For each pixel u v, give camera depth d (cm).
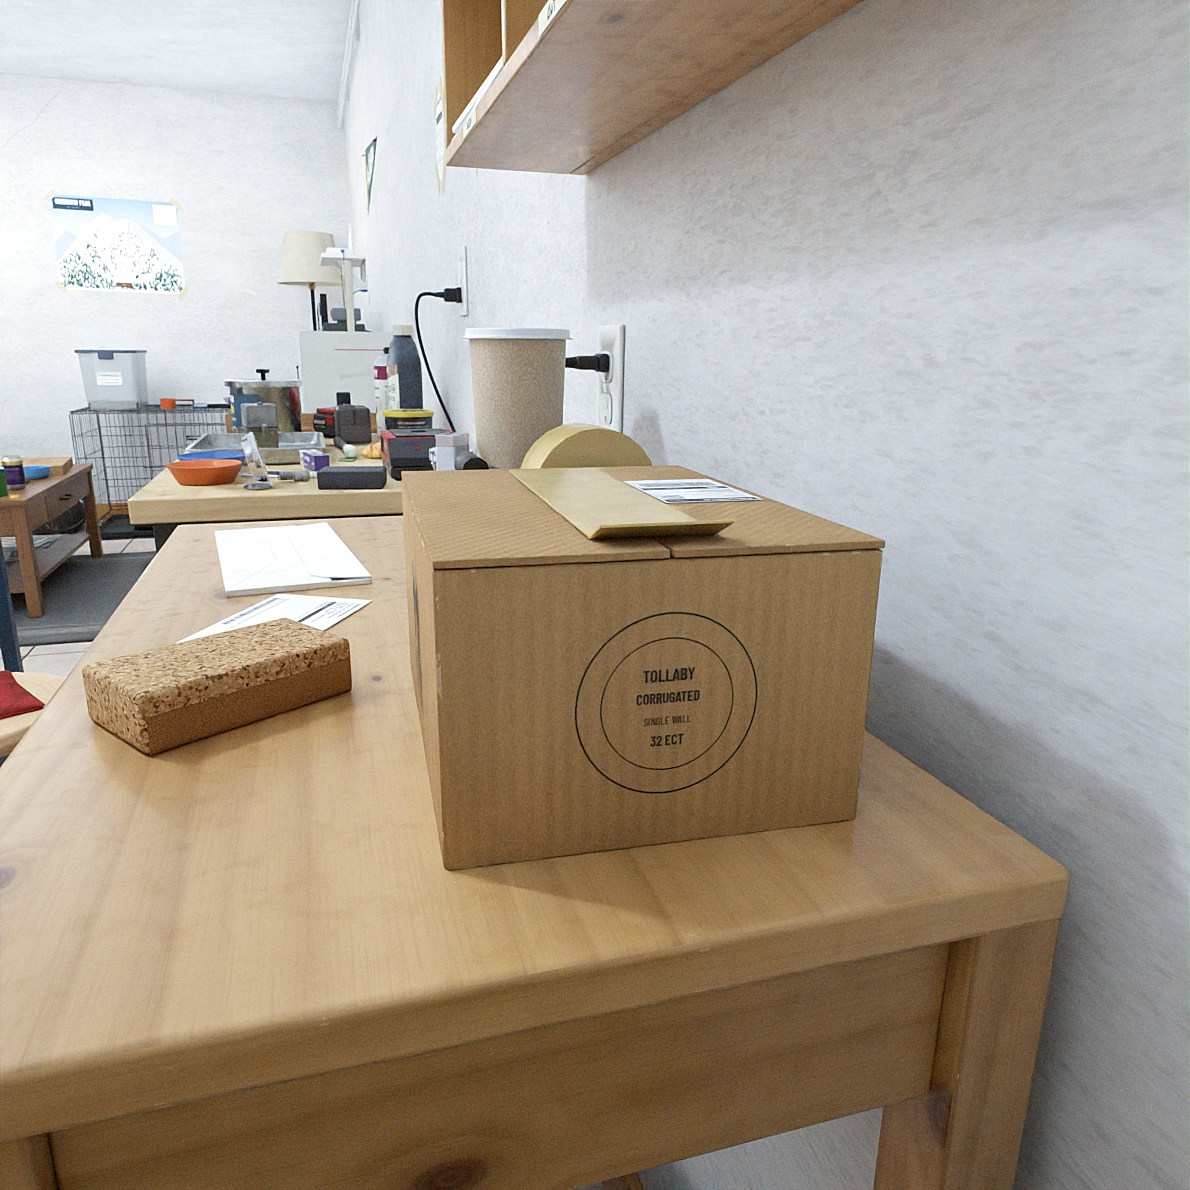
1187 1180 31.5
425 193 199.3
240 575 69.0
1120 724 32.9
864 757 40.0
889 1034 34.0
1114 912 33.7
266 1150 27.3
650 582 29.9
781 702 32.4
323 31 377.9
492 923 28.2
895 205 43.1
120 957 26.4
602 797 31.6
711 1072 31.8
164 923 28.0
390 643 55.0
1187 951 30.9
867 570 31.8
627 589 29.7
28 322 470.8
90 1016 24.1
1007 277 36.6
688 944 27.5
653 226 72.7
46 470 355.3
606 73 56.0
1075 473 34.0
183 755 39.6
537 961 26.4
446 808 30.3
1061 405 34.4
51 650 286.8
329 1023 24.4
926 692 43.5
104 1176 26.0
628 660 30.4
